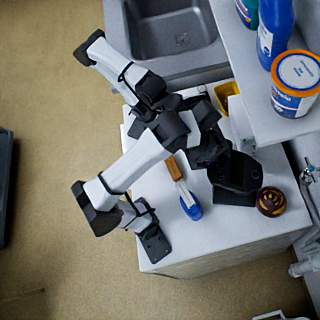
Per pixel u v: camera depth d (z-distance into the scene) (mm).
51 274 1804
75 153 2159
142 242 1044
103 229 716
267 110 757
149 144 683
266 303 1651
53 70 2535
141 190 1140
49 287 1772
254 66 824
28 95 2434
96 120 2273
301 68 659
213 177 876
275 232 1035
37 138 2242
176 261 1020
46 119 2313
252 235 1036
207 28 1593
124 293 1727
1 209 1878
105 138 2196
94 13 2820
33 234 1920
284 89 636
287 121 739
